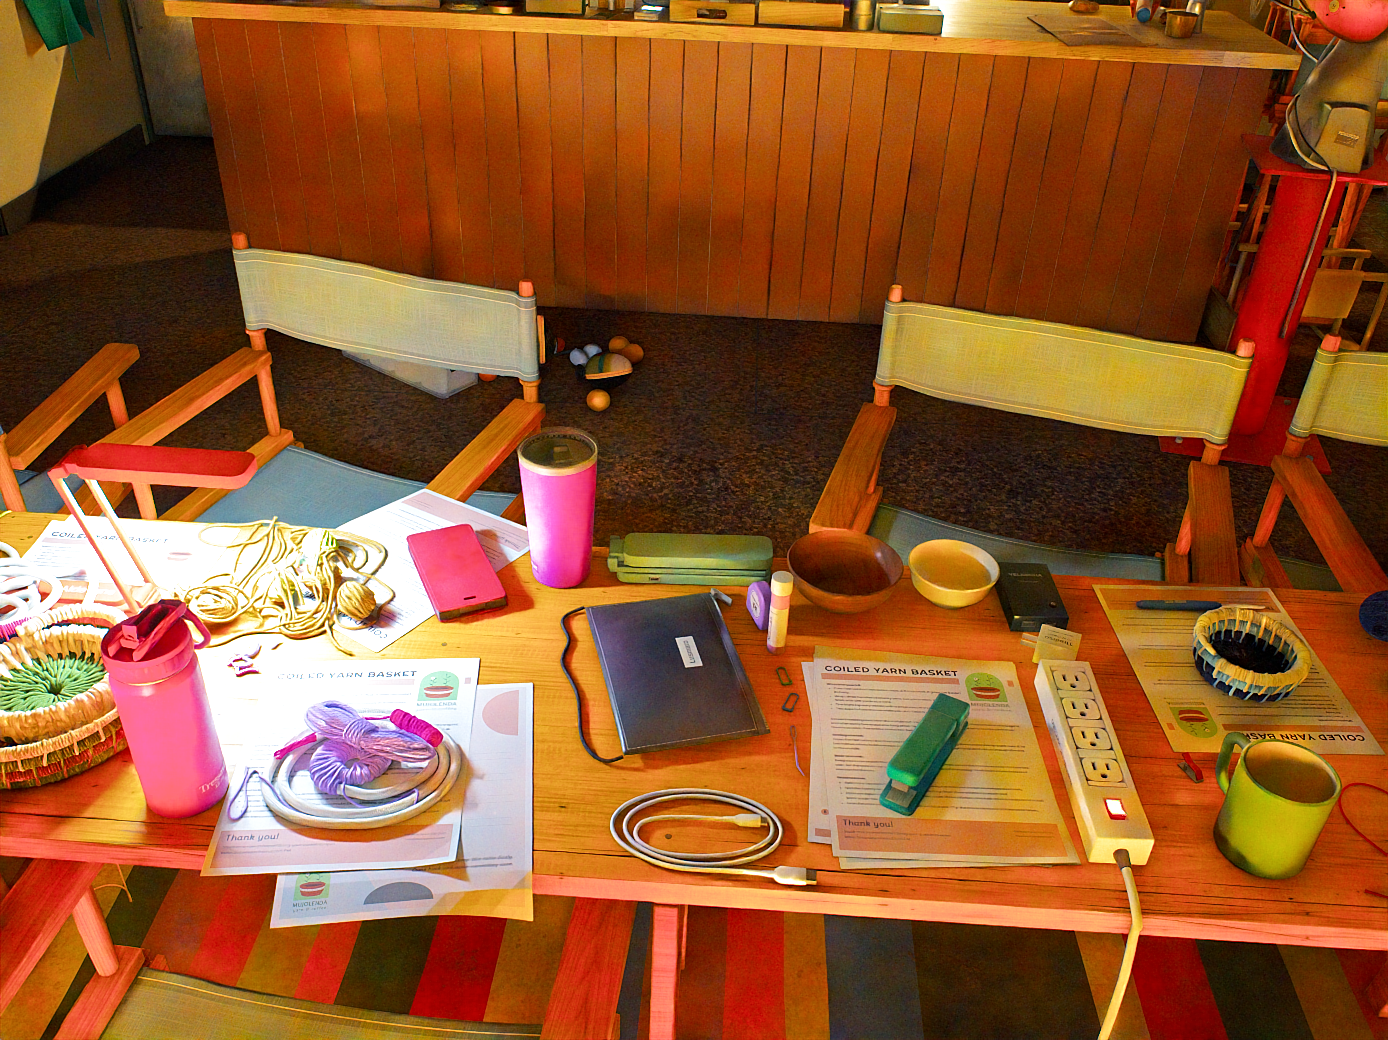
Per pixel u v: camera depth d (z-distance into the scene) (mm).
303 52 3521
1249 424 3296
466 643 1277
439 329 1968
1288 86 3572
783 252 3777
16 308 3776
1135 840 1034
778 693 1227
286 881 1008
